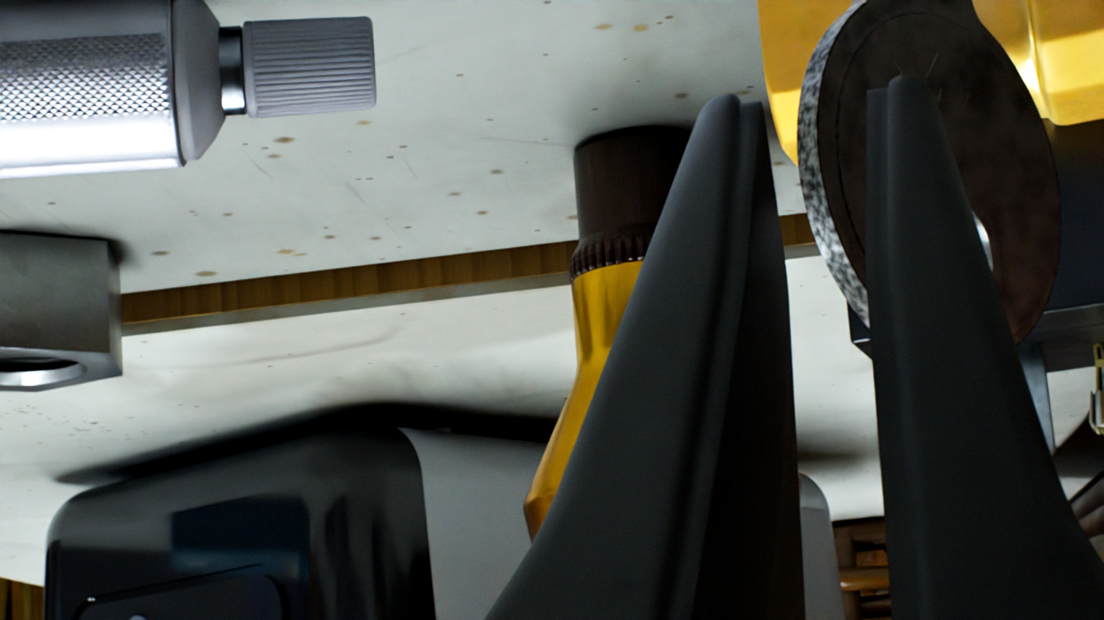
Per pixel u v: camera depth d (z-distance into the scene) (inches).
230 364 15.02
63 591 18.56
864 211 5.10
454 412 17.74
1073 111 7.94
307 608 16.48
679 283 3.58
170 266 13.18
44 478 19.22
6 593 76.72
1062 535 2.98
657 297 3.57
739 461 3.46
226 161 11.15
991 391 3.23
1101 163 8.22
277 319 13.76
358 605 16.36
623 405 3.38
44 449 17.74
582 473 3.28
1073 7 7.58
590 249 11.08
